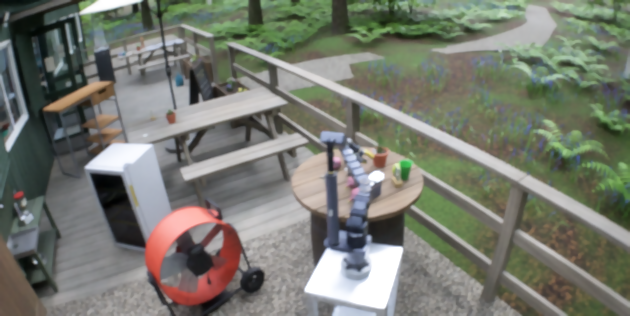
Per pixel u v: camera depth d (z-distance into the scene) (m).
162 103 6.707
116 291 2.620
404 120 2.729
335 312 2.296
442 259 2.827
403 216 2.294
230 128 5.389
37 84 4.230
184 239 2.317
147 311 2.459
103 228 3.368
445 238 2.675
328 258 1.909
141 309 2.472
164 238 2.157
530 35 9.769
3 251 1.921
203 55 10.277
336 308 2.304
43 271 2.413
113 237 3.053
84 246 3.106
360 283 1.737
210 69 7.491
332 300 1.686
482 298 2.402
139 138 3.443
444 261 2.804
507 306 2.301
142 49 8.319
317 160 2.493
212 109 3.984
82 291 2.581
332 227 1.668
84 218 3.518
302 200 2.098
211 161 3.560
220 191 3.916
